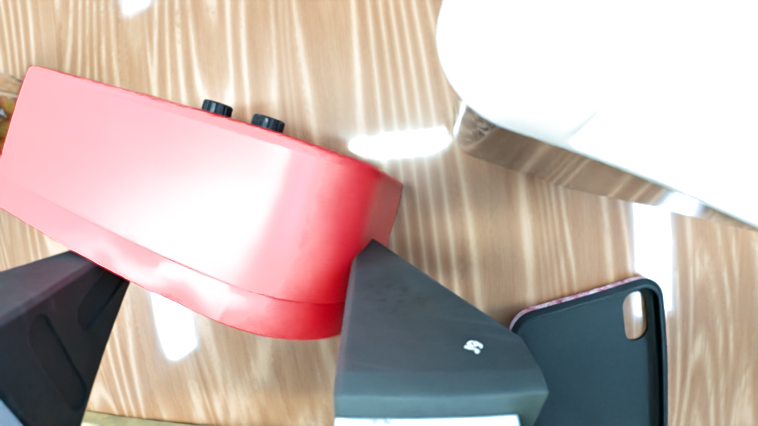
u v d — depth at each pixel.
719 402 0.176
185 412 0.217
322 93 0.186
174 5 0.191
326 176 0.080
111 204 0.080
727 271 0.169
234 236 0.078
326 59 0.184
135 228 0.079
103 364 0.223
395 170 0.186
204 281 0.078
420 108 0.181
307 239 0.081
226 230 0.078
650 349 0.177
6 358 0.052
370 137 0.186
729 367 0.173
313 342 0.200
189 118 0.078
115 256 0.079
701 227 0.169
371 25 0.180
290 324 0.081
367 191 0.089
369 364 0.052
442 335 0.059
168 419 0.220
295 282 0.081
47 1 0.201
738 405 0.175
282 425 0.209
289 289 0.081
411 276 0.081
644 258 0.175
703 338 0.174
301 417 0.207
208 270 0.078
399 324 0.062
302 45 0.185
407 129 0.183
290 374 0.204
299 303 0.082
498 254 0.184
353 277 0.080
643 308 0.177
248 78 0.190
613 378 0.181
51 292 0.065
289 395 0.206
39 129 0.083
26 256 0.223
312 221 0.081
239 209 0.078
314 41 0.184
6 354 0.052
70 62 0.203
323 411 0.204
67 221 0.081
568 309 0.171
